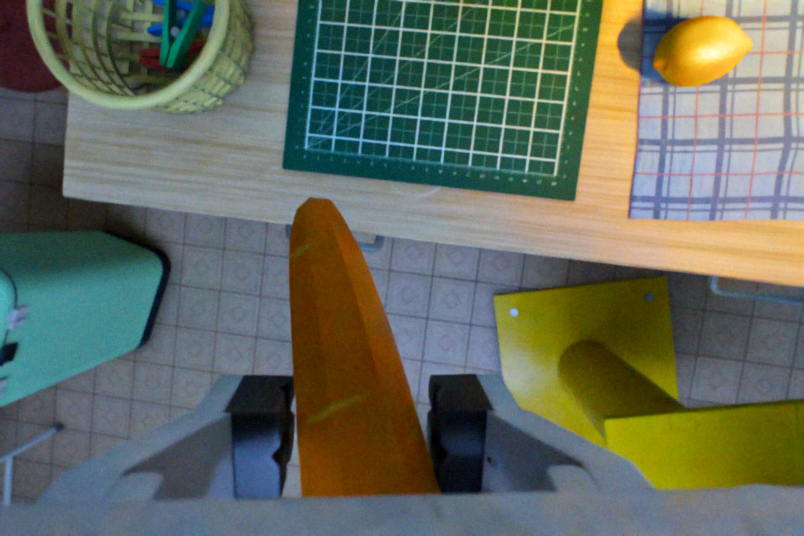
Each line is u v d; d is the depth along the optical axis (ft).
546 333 4.091
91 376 4.534
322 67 1.395
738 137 1.315
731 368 4.015
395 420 0.276
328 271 0.327
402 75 1.377
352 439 0.266
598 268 4.057
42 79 2.859
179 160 1.461
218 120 1.442
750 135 1.311
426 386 4.255
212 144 1.449
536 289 4.114
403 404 0.290
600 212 1.362
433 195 1.400
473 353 4.199
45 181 4.445
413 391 4.269
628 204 1.354
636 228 1.356
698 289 3.997
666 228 1.349
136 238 4.403
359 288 0.324
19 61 2.865
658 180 1.340
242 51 1.321
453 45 1.359
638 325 4.019
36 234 3.578
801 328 3.945
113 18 1.450
